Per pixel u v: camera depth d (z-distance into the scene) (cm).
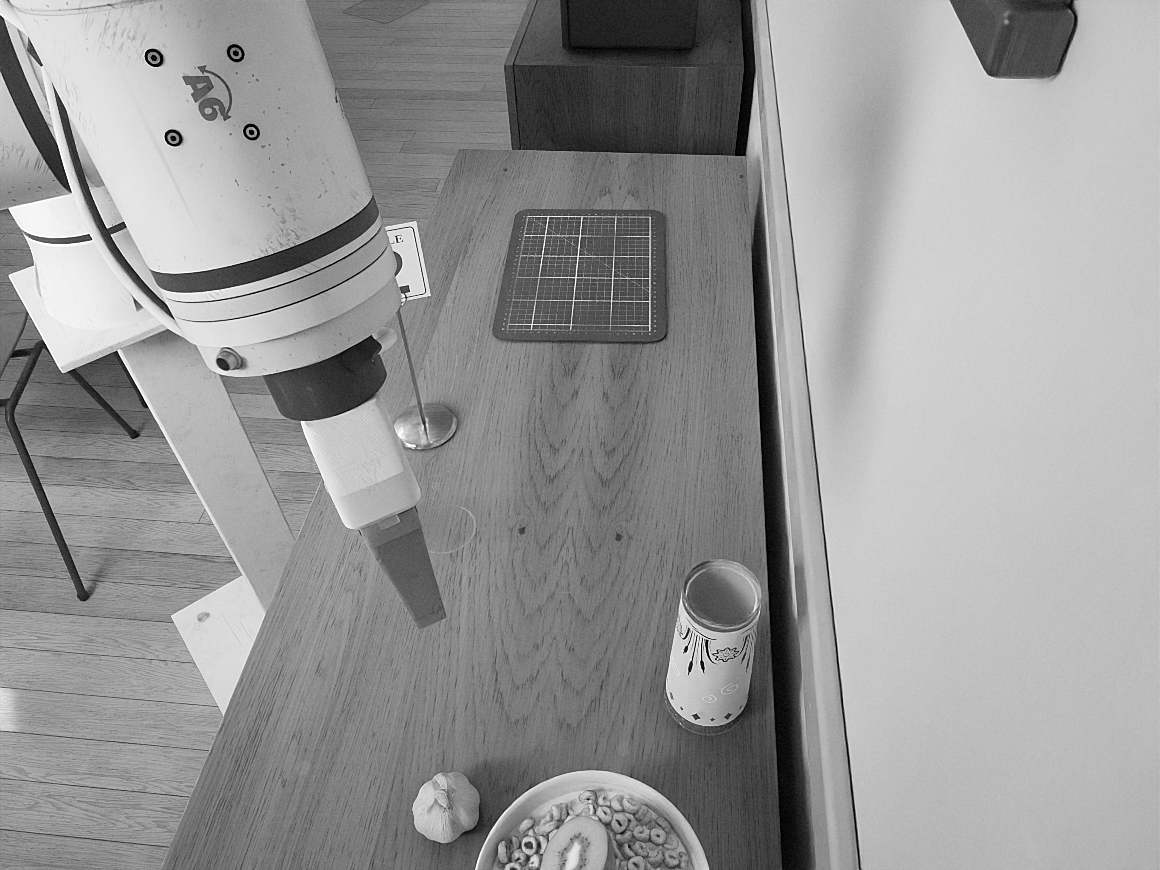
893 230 52.3
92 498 201.9
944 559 39.7
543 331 108.4
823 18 83.7
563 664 76.8
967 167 39.5
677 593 81.6
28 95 38.1
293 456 209.5
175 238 33.0
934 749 39.6
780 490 95.5
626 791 64.0
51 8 28.7
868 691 52.1
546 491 90.7
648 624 79.4
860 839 52.0
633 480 91.5
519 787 69.3
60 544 175.4
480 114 331.3
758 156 144.8
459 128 323.8
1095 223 27.1
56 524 173.9
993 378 34.9
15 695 167.5
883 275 54.2
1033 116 32.4
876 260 56.3
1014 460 32.4
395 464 39.5
